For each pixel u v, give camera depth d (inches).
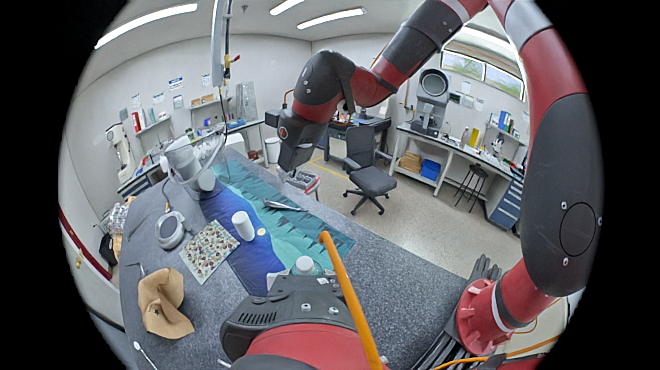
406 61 8.57
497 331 3.24
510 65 29.91
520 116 40.80
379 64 10.30
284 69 105.15
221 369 4.31
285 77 109.95
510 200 48.51
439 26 5.26
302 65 115.75
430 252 53.91
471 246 52.84
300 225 18.64
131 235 11.23
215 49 16.34
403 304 10.80
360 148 73.48
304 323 2.62
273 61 93.99
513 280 4.32
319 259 15.03
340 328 2.59
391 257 15.15
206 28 37.15
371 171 71.84
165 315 5.61
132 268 7.40
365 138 72.36
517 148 49.24
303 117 10.34
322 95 8.86
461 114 71.67
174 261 11.53
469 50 45.52
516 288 3.63
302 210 20.60
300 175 46.56
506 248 45.99
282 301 3.82
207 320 7.81
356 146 71.70
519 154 50.29
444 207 76.20
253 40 72.10
